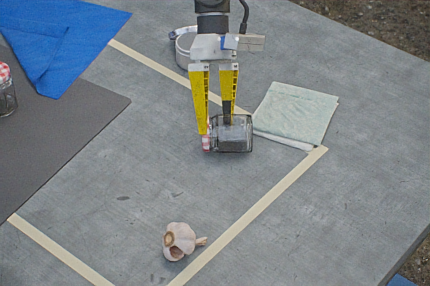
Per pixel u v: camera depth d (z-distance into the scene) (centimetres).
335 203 132.9
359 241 127.1
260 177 137.1
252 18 170.3
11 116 147.7
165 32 166.7
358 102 151.0
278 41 164.5
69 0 174.8
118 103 150.3
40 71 155.7
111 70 157.8
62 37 165.1
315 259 124.6
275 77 156.2
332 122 147.0
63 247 126.3
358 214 131.1
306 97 151.2
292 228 129.0
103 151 141.6
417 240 128.8
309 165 139.1
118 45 163.5
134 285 121.1
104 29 167.2
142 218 130.5
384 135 144.5
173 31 158.9
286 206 132.4
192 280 121.7
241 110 149.3
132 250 125.8
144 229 128.9
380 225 129.5
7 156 140.3
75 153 140.8
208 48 134.4
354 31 167.0
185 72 157.3
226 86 142.8
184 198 133.6
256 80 155.6
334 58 160.5
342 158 140.4
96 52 161.7
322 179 136.7
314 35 166.0
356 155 140.9
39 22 167.6
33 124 146.2
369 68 158.2
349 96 152.2
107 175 137.4
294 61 159.8
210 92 153.0
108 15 170.8
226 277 122.1
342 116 148.2
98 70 157.8
